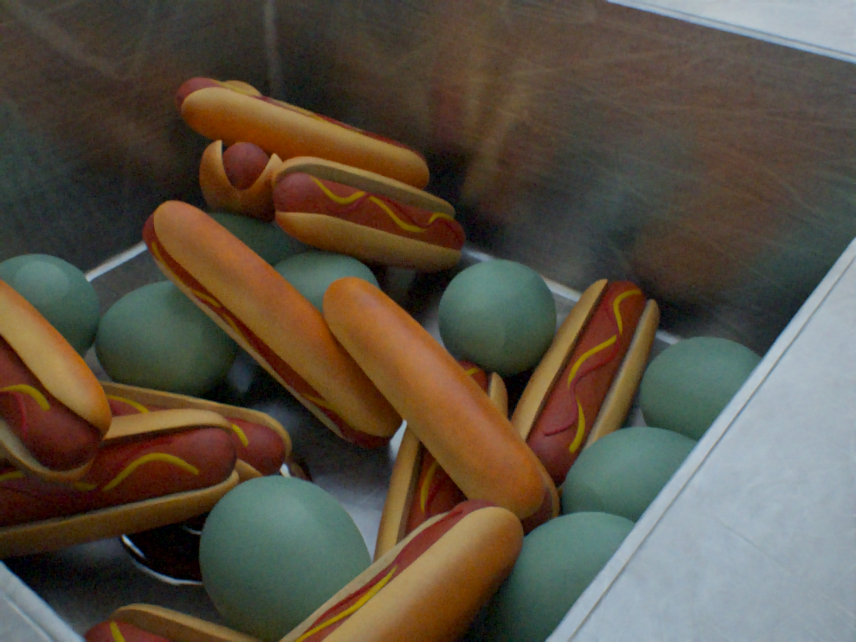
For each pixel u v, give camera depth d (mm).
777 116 405
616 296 475
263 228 495
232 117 467
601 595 174
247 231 484
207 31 546
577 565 299
